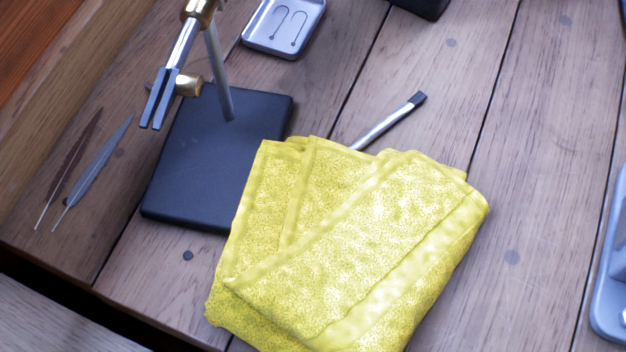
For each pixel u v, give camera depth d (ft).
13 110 1.609
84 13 1.774
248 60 1.956
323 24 2.022
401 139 1.802
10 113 1.605
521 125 1.816
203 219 1.642
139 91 1.911
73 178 1.766
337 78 1.913
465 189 1.634
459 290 1.576
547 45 1.966
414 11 2.010
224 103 1.712
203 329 1.544
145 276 1.616
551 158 1.758
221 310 1.447
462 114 1.839
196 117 1.800
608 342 1.489
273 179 1.625
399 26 2.012
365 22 2.023
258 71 1.934
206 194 1.677
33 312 1.701
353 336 1.391
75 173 1.774
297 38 1.986
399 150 1.784
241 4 2.077
